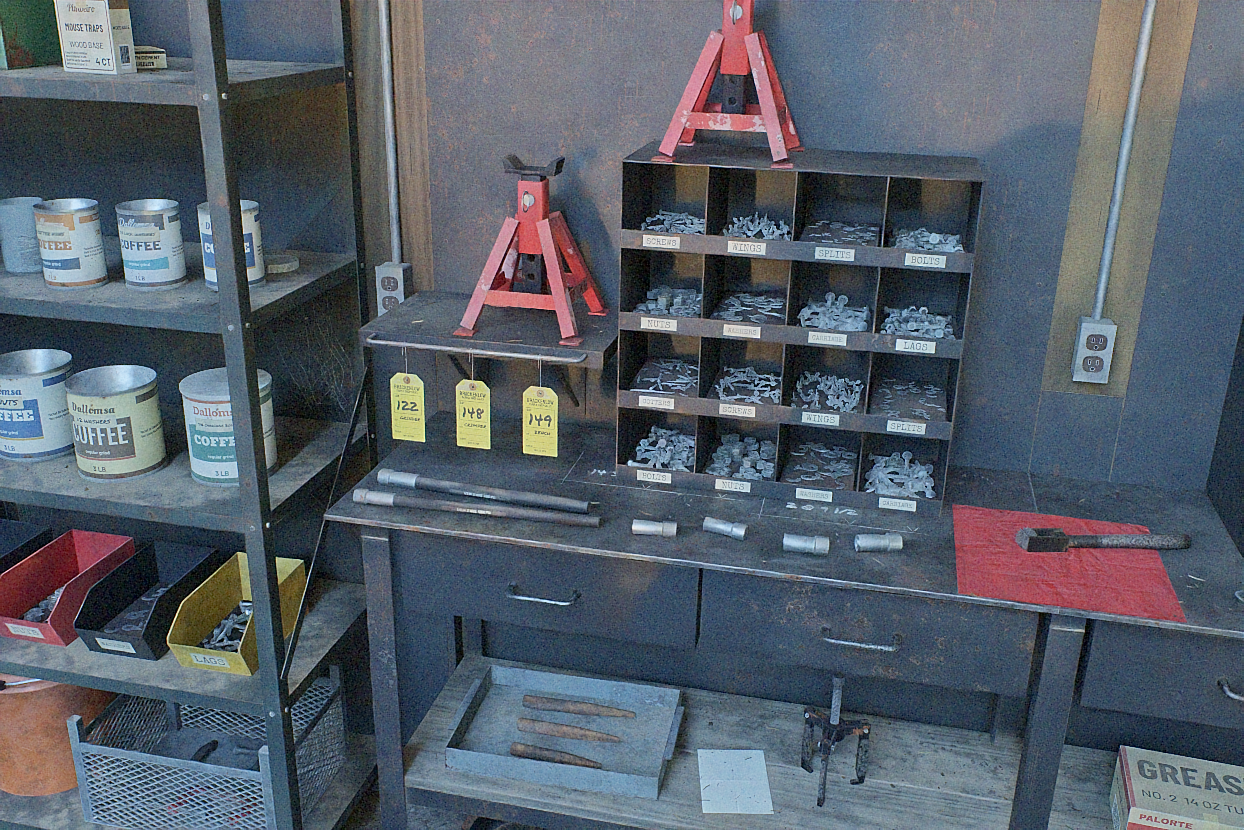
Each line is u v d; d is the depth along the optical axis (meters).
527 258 2.017
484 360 2.285
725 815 2.048
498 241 1.981
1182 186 1.894
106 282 2.029
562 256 2.180
